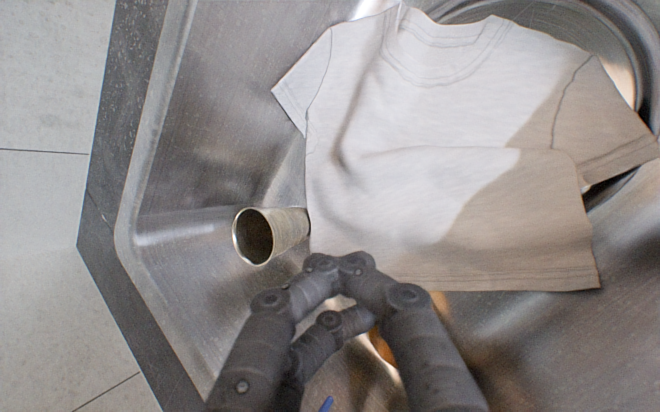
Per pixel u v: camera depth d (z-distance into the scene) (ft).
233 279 1.069
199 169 0.968
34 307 0.991
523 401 0.620
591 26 0.690
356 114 0.953
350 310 0.472
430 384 0.216
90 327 1.033
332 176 1.091
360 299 0.364
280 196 1.324
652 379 0.438
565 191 0.695
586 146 0.708
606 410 0.461
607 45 0.679
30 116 0.847
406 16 0.860
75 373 0.906
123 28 0.801
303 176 1.241
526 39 0.750
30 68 0.779
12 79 0.767
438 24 0.865
